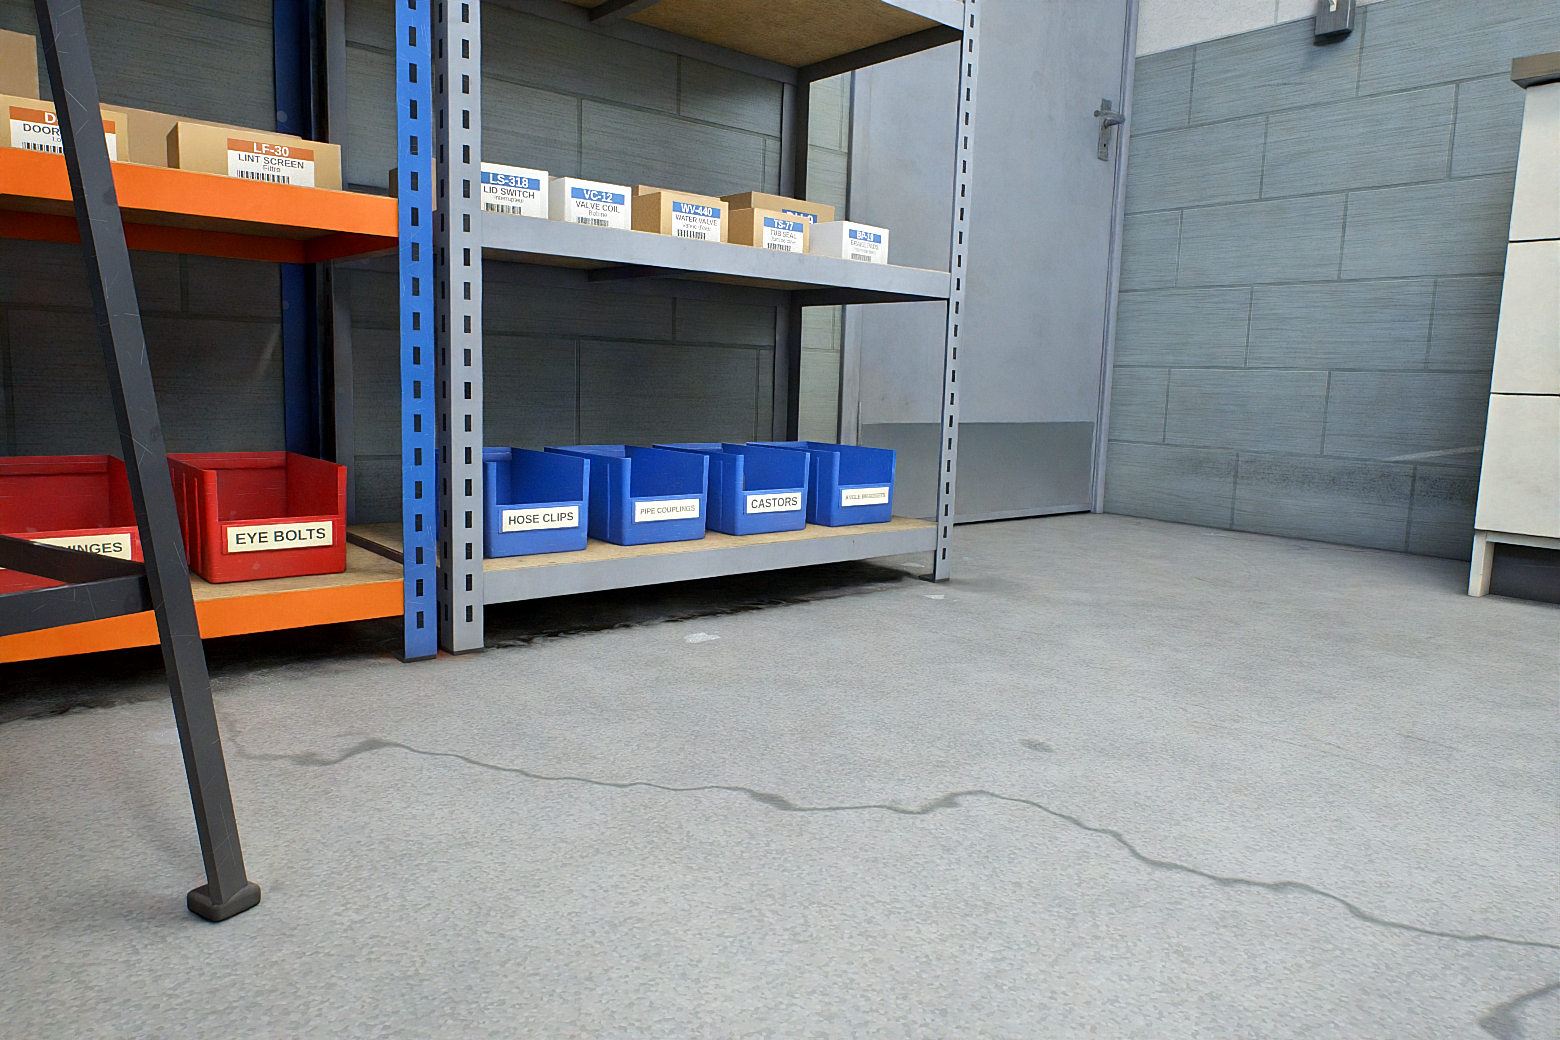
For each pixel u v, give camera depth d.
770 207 1.817
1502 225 2.160
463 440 1.234
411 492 1.201
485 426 1.728
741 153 1.995
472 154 1.200
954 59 2.341
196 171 1.030
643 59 1.836
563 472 1.479
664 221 1.474
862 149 2.174
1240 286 2.580
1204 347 2.660
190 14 1.392
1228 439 2.626
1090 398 2.836
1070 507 2.836
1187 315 2.689
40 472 1.214
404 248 1.163
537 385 1.779
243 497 1.362
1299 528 2.507
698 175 1.938
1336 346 2.419
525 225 1.254
